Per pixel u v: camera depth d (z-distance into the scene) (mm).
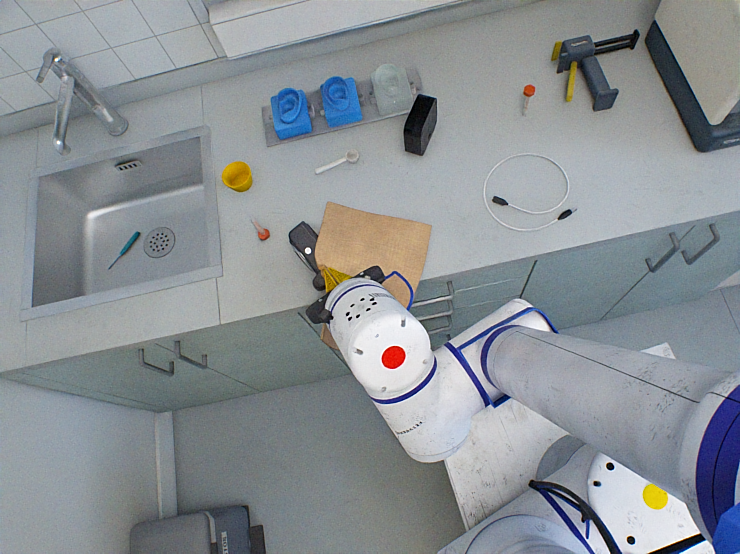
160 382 1439
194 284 1082
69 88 1052
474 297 1239
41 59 1115
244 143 1186
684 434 275
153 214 1372
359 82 1202
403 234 1035
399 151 1125
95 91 1136
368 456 1782
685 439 271
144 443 1715
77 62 1140
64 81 1055
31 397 1262
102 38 1097
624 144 1061
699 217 988
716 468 246
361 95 1150
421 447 690
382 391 637
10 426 1177
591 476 665
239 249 1095
